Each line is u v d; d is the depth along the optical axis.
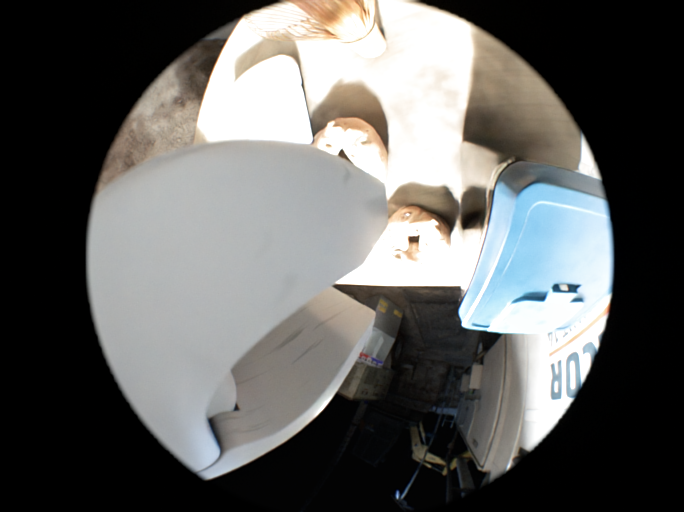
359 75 0.085
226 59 0.066
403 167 0.144
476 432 0.507
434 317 1.857
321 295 0.087
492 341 1.288
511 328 0.070
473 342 1.995
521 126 0.055
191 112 0.402
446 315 1.712
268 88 0.098
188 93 0.313
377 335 1.806
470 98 0.065
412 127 0.109
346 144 0.123
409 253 0.199
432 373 3.492
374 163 0.130
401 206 0.179
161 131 0.327
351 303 0.083
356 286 2.057
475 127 0.082
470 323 0.089
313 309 0.074
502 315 0.068
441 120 0.093
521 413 0.213
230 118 0.150
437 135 0.105
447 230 0.154
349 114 0.120
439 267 0.221
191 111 0.399
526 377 0.312
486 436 0.347
